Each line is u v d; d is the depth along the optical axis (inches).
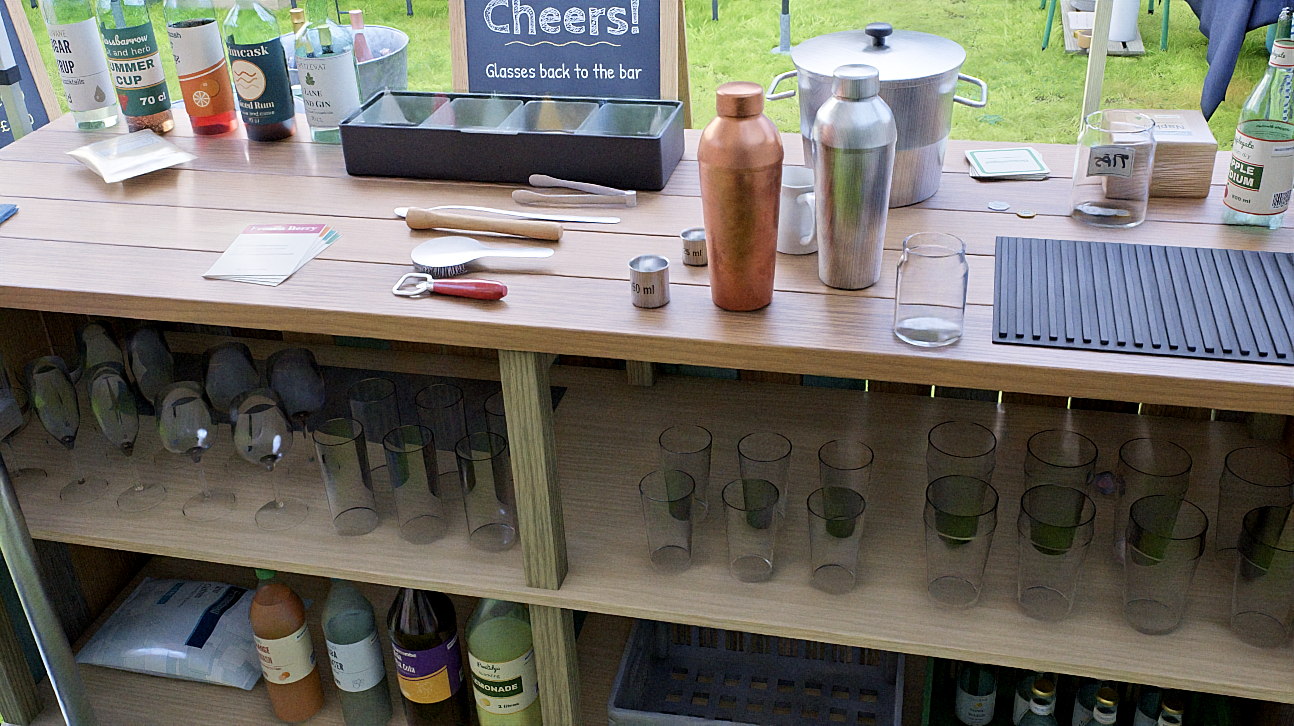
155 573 92.41
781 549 65.31
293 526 68.91
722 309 55.39
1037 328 52.02
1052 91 188.91
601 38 121.08
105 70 78.80
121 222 66.90
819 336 52.93
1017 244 58.91
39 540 82.27
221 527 69.13
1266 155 57.45
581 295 57.16
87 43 77.21
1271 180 57.92
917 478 70.08
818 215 55.50
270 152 75.02
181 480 73.20
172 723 79.47
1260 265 56.38
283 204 68.00
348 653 74.59
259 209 67.55
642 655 77.04
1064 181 65.84
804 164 69.53
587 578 64.03
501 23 122.35
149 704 80.99
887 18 228.25
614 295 57.01
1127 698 77.61
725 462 72.25
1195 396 49.11
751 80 199.91
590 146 66.74
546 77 123.08
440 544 66.96
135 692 81.98
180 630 82.46
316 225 64.86
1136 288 55.05
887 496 68.79
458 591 64.36
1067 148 69.78
